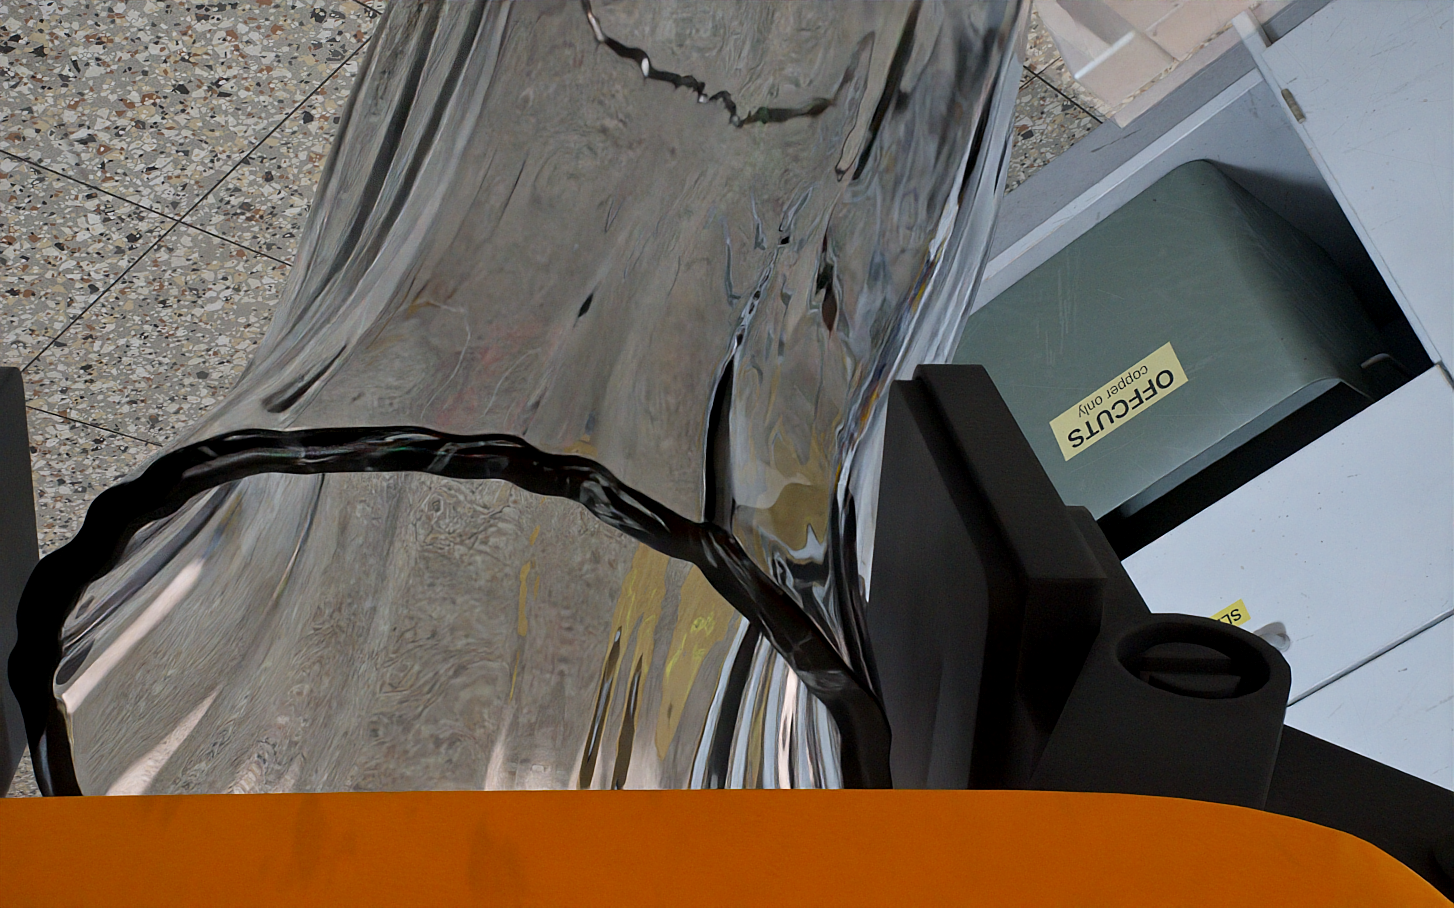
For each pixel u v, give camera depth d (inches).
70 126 67.76
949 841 3.61
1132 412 78.69
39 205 70.37
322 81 69.33
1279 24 79.45
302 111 70.23
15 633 6.04
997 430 5.86
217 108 68.98
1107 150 83.14
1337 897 3.54
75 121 67.64
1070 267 82.82
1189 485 91.90
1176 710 4.64
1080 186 83.53
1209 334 77.52
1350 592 69.28
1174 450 76.99
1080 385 80.74
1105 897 3.45
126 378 79.46
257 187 72.71
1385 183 72.52
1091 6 21.32
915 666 5.97
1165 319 79.03
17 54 64.60
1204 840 3.69
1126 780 4.36
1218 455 91.34
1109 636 4.95
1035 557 5.11
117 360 78.41
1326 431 88.35
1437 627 67.02
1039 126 82.72
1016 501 5.41
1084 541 5.21
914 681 5.98
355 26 67.69
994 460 5.66
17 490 6.05
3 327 75.01
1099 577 5.03
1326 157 74.32
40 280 73.50
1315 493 71.08
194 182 71.60
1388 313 95.88
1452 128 71.42
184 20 65.39
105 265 73.81
